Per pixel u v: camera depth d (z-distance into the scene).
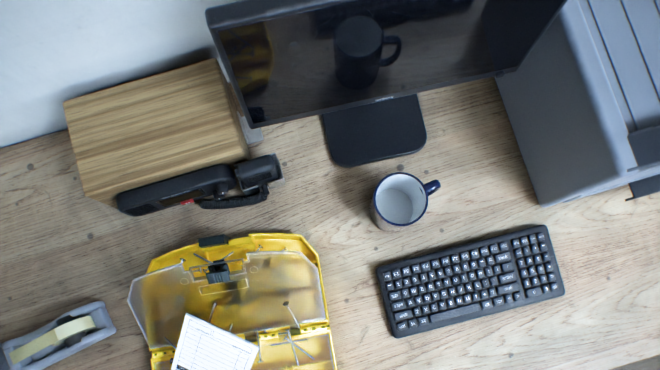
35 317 0.762
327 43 0.499
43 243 0.775
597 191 0.701
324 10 0.446
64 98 0.711
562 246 0.763
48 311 0.763
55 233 0.777
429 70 0.605
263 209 0.776
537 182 0.745
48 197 0.784
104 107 0.674
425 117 0.789
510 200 0.772
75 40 0.592
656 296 0.752
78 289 0.766
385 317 0.754
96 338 0.719
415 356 0.747
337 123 0.778
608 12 0.604
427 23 0.503
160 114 0.671
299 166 0.783
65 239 0.776
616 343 0.745
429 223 0.770
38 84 0.658
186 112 0.671
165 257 0.748
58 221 0.779
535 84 0.671
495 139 0.783
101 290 0.766
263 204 0.777
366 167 0.781
